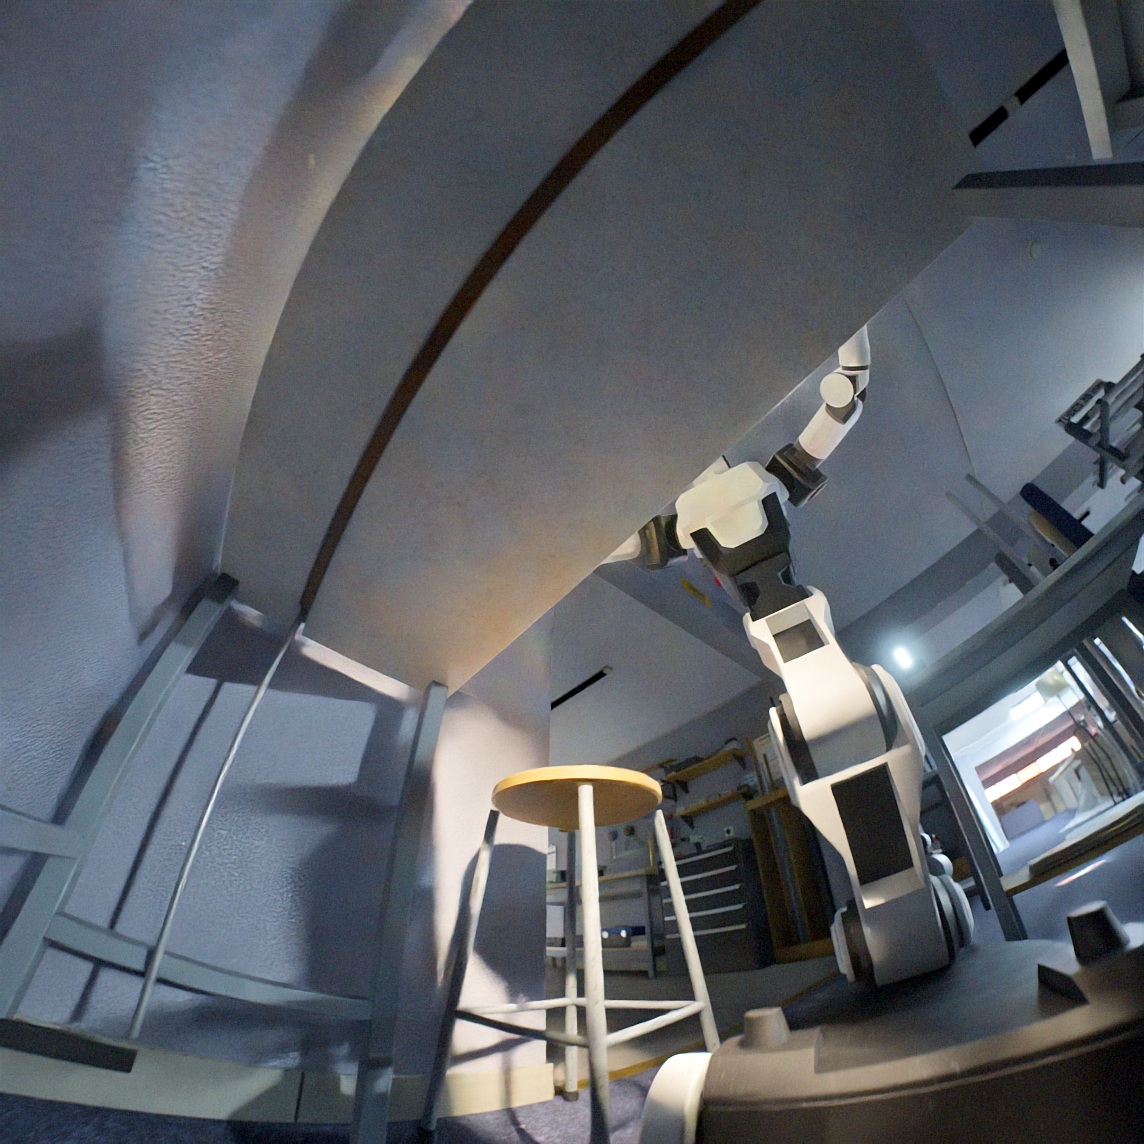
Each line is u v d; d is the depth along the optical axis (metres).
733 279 0.364
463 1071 0.397
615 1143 0.266
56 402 0.161
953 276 1.338
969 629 3.266
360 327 0.388
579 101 0.249
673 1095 0.204
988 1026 0.132
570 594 2.752
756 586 0.848
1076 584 0.647
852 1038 0.216
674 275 0.365
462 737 0.906
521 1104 0.381
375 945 0.439
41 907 0.166
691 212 0.321
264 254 0.314
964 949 0.385
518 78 0.230
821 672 0.541
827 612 0.676
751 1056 0.216
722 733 3.597
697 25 0.191
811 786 0.456
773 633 0.745
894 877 0.379
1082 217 0.142
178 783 0.447
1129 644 0.752
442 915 0.603
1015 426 1.832
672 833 3.339
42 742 0.242
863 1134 0.111
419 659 0.777
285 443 0.472
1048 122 0.679
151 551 0.417
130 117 0.087
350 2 0.130
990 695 1.039
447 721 0.907
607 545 0.599
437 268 0.355
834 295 0.364
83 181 0.090
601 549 0.603
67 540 0.232
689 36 0.197
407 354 0.413
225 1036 0.251
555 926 3.672
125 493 0.307
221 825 0.460
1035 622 0.721
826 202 0.297
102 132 0.080
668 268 0.361
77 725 0.318
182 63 0.087
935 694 0.893
